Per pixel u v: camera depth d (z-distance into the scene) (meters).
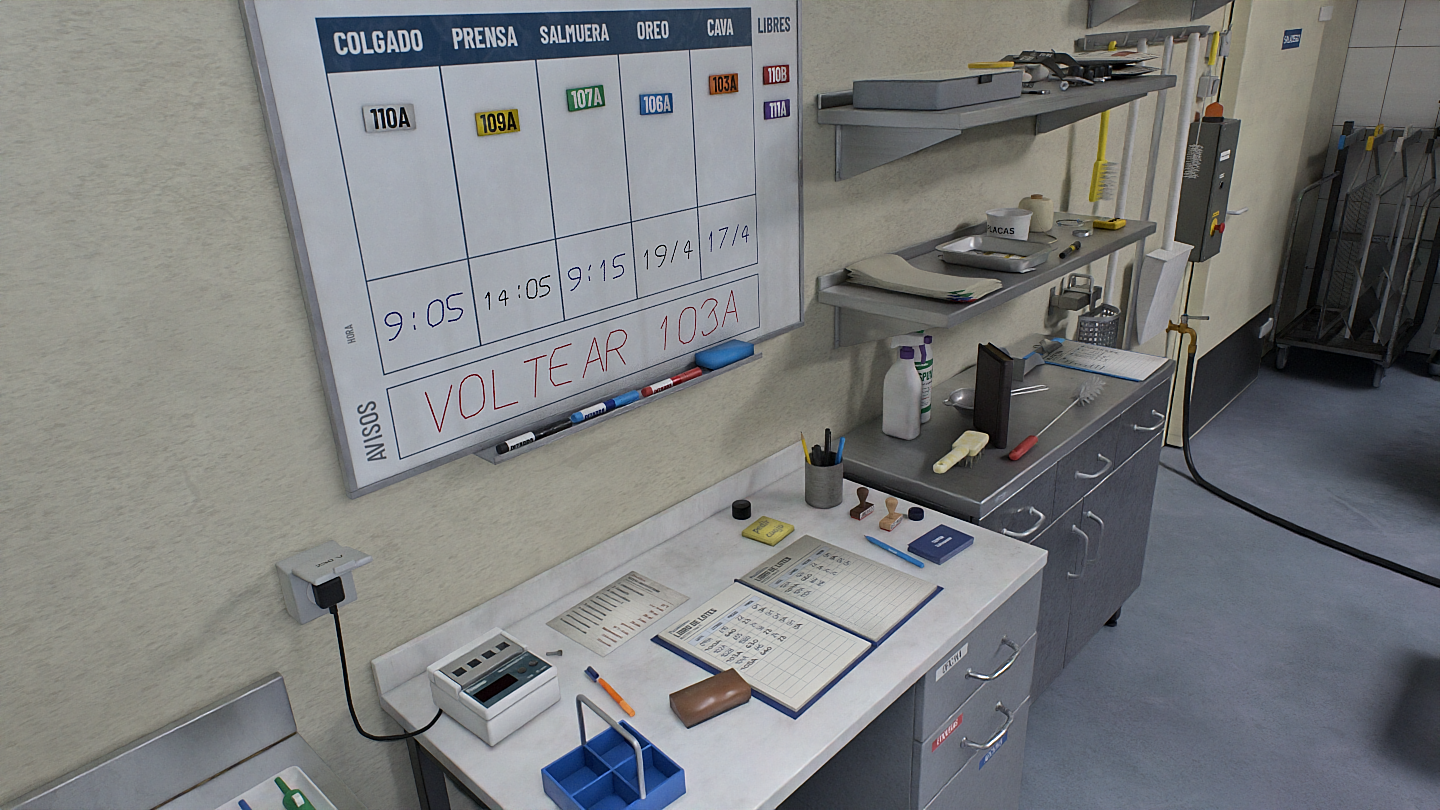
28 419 1.030
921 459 2.080
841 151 1.961
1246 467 3.914
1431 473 3.796
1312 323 5.049
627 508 1.755
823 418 2.159
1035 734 2.514
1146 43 2.761
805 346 2.043
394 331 1.306
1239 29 3.459
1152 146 3.031
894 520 1.835
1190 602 3.042
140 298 1.082
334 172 1.193
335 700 1.395
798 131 1.830
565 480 1.625
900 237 2.216
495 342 1.432
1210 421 4.363
